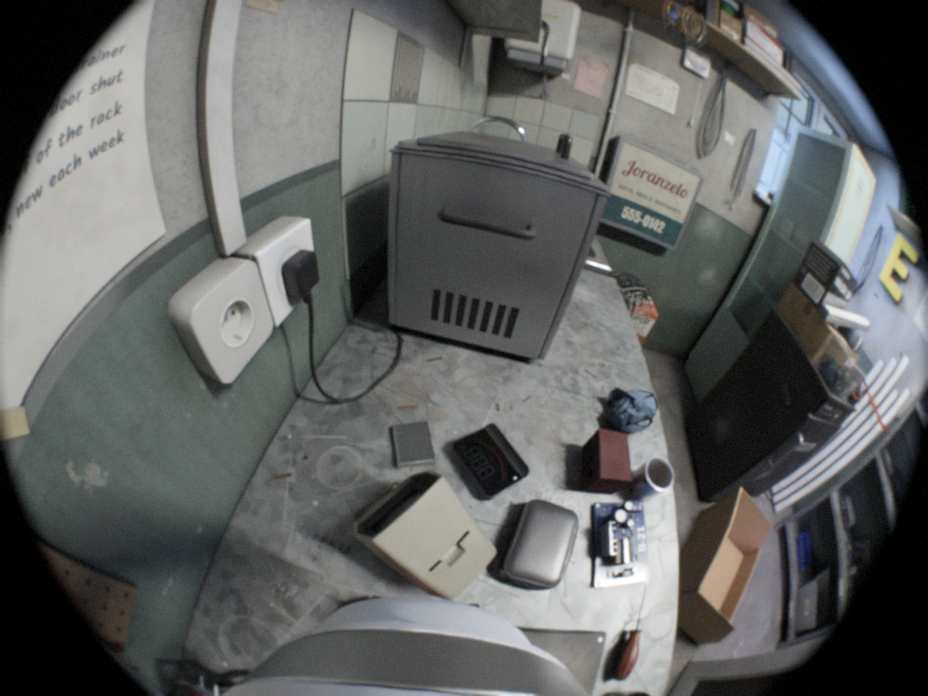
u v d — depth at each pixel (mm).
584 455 384
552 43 763
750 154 864
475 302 452
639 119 1054
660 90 895
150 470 137
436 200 359
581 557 282
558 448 400
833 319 497
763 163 870
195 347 173
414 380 460
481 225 336
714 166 1049
